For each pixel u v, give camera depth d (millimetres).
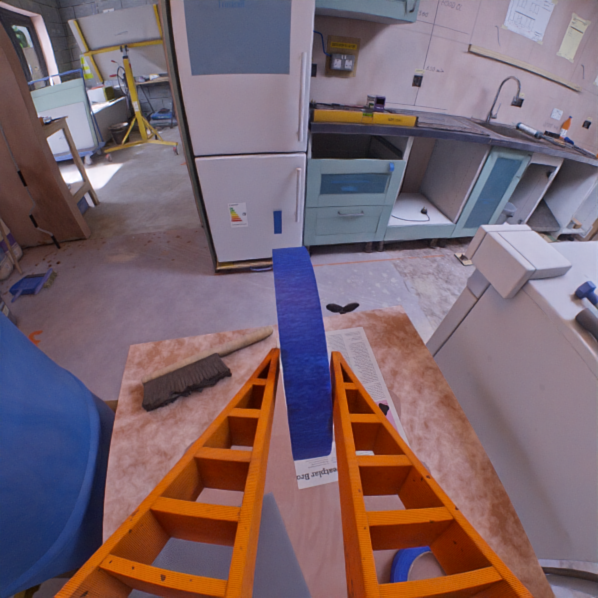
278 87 995
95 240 1925
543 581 273
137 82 3815
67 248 1841
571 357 364
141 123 3137
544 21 1312
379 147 1694
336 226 1691
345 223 1687
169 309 1496
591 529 292
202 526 54
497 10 1276
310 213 1576
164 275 1691
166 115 4288
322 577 302
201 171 1182
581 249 541
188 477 65
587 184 1864
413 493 68
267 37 856
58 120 1652
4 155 1294
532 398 439
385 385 516
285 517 355
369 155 1784
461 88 1663
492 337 531
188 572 290
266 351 556
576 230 2298
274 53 901
